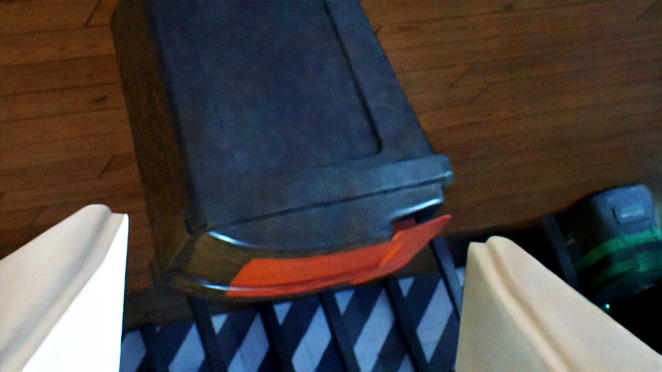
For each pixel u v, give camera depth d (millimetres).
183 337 4545
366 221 2443
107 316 99
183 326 4561
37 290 85
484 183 4284
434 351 4850
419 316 4889
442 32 3231
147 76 2524
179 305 4404
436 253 4586
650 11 3515
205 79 2476
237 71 2517
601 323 88
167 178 2467
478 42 3344
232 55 2529
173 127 2428
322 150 2489
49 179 3260
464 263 5007
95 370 94
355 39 2591
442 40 3269
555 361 82
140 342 4484
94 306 92
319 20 2609
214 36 2538
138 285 4114
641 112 4176
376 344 4783
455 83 3519
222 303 4523
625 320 5026
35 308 82
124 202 3523
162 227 2512
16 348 76
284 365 4581
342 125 2522
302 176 2438
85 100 2966
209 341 4153
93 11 2659
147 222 3691
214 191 2383
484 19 3241
